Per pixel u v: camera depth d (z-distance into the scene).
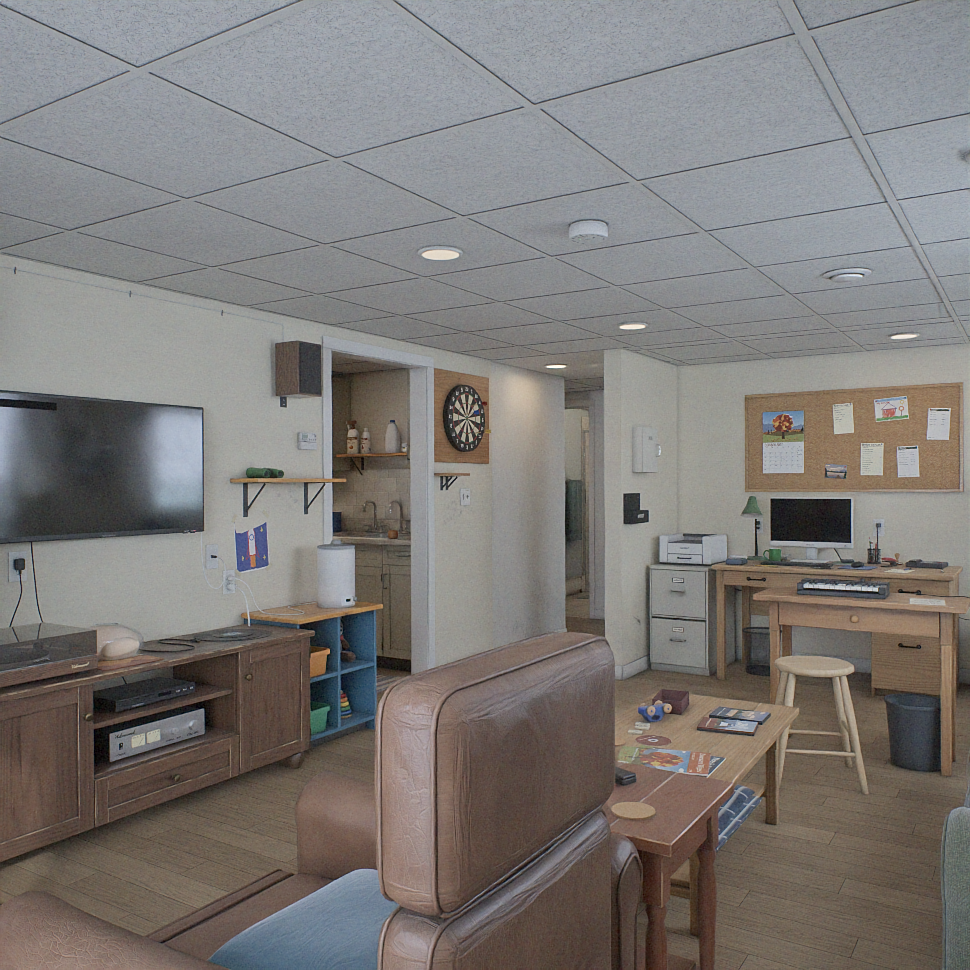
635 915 1.631
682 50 1.778
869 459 5.868
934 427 5.658
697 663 5.836
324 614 4.228
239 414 4.286
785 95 1.988
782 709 3.301
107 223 2.921
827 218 2.917
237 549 4.274
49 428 3.356
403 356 5.364
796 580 5.435
